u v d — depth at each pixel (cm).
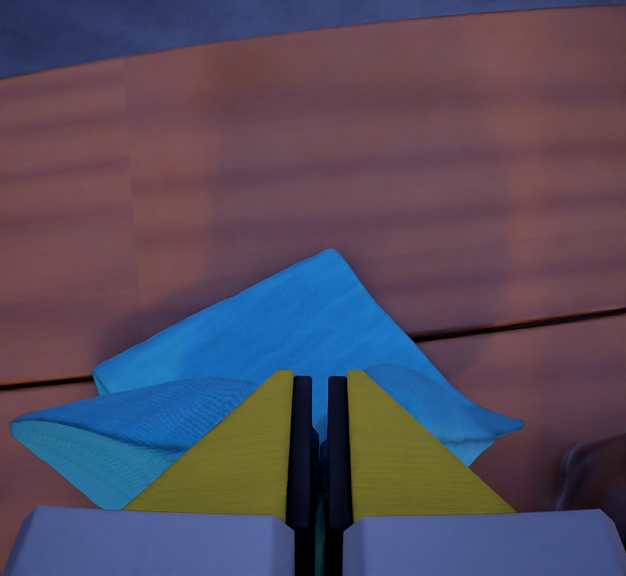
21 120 34.6
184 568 6.1
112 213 33.8
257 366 32.0
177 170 34.0
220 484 7.8
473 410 30.6
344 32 34.8
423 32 34.7
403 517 6.7
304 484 8.1
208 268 33.3
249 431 8.6
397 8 117.5
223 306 32.0
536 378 32.2
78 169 34.2
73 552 6.2
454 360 32.4
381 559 6.2
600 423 31.8
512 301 32.8
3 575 6.1
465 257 33.1
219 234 33.5
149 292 33.2
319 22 117.4
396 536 6.5
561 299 32.7
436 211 33.4
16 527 31.8
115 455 13.1
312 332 32.2
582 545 6.3
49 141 34.4
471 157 33.8
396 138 34.0
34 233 33.8
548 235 33.2
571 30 34.6
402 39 34.7
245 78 34.6
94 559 6.2
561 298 32.7
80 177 34.1
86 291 33.3
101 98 34.7
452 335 33.3
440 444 8.4
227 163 34.0
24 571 6.0
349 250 33.3
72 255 33.6
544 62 34.4
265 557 6.2
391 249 33.2
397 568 6.1
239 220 33.6
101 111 34.6
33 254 33.6
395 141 34.0
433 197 33.5
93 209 33.9
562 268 32.9
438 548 6.3
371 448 8.3
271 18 117.7
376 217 33.5
